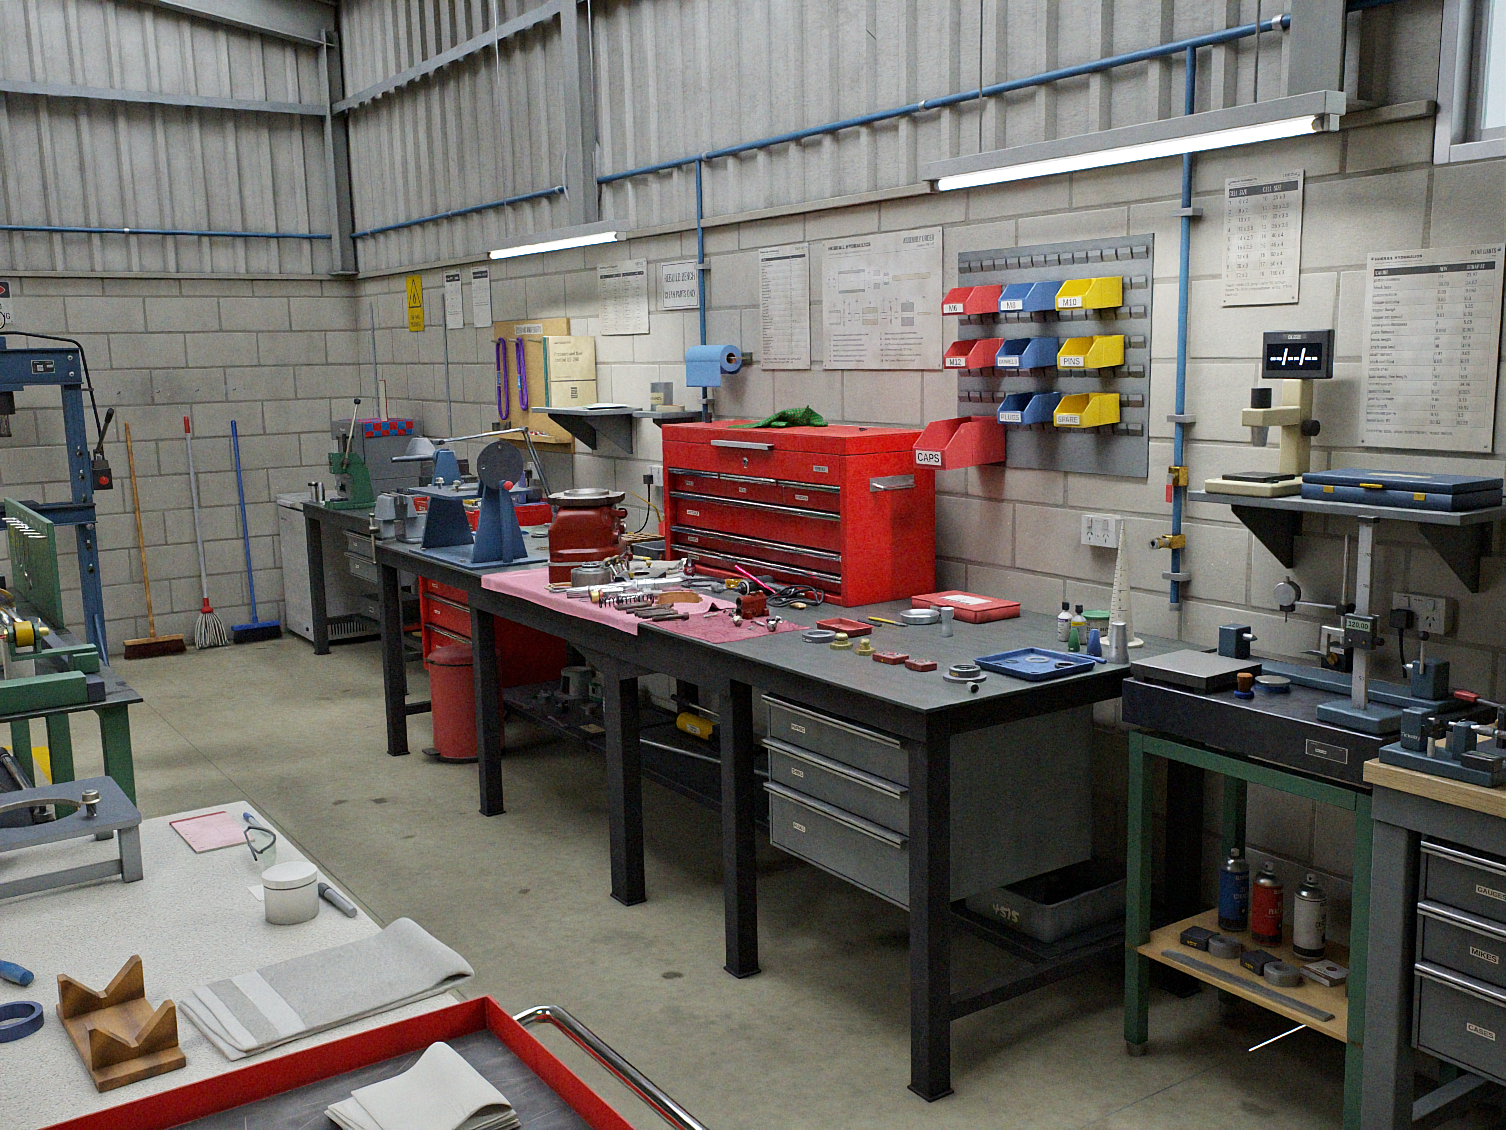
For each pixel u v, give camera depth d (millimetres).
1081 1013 3524
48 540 4468
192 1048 1801
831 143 4572
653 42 5425
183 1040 1823
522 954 3938
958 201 4136
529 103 6357
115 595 8004
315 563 7834
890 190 4336
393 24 7522
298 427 8456
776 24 4779
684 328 5470
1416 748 2505
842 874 3362
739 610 3985
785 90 4777
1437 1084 3171
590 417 5783
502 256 6198
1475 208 2899
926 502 4239
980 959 3840
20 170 7499
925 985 3100
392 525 5685
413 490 5320
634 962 3869
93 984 1993
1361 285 3120
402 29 7477
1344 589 3116
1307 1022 2902
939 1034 3126
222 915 2223
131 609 8060
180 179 7935
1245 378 3390
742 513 4582
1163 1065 3269
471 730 5746
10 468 7635
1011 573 4121
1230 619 3500
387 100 7735
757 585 4328
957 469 4264
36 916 2241
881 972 3774
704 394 5342
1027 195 3910
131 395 7923
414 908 4282
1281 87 3209
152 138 7832
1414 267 3011
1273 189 3268
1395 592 3094
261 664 7705
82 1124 1536
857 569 4121
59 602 4505
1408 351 3041
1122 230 3648
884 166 4398
